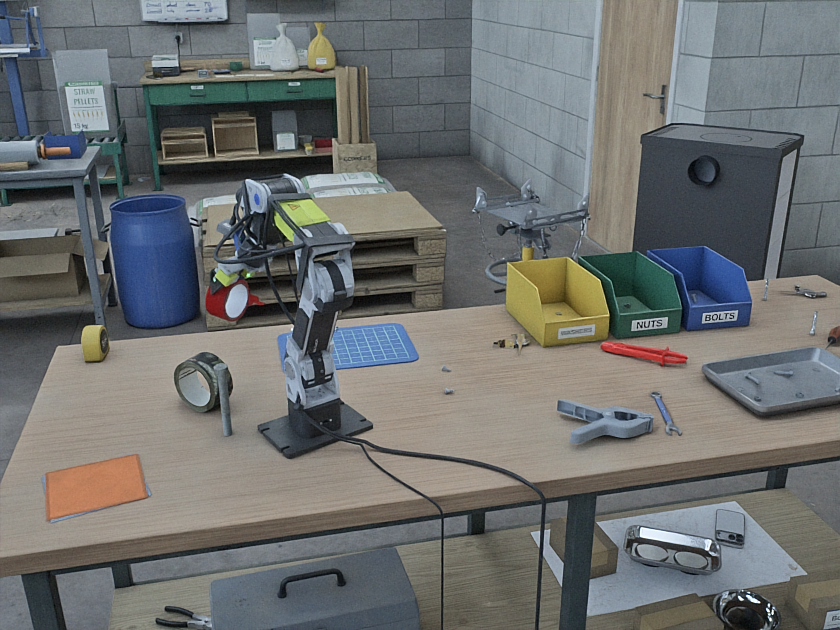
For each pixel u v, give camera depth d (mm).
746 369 1765
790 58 4032
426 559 2178
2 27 6530
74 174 3732
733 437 1518
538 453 1475
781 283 2258
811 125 4191
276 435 1523
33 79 6956
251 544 1380
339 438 1474
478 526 2271
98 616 2302
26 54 6600
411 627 1816
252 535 1309
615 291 2156
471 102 7820
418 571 2135
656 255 2145
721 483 2868
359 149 5895
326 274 1351
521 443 1506
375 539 2603
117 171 6532
